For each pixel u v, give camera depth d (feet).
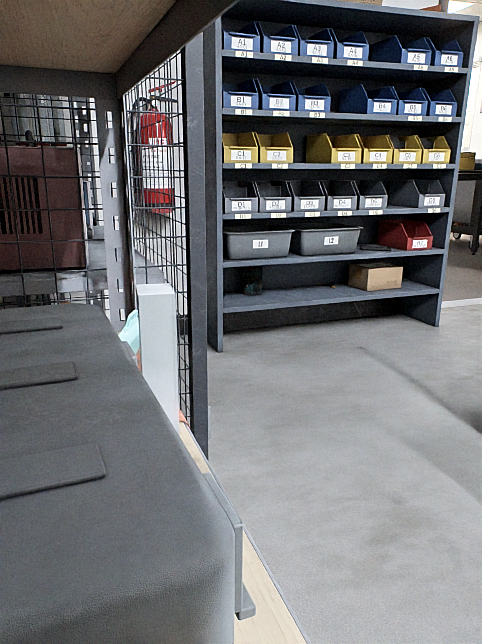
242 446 5.014
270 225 8.234
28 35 1.801
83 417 0.799
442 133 8.293
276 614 1.055
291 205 7.539
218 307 7.371
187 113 2.802
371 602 3.248
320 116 7.129
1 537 0.544
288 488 4.366
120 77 2.384
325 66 7.130
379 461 4.780
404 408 5.836
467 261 15.083
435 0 8.312
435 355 7.499
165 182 7.079
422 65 7.452
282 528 3.887
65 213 2.965
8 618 0.453
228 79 7.525
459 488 4.397
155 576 0.498
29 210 2.702
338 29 7.887
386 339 8.185
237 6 6.799
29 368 0.967
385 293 8.337
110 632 0.485
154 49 1.709
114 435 0.746
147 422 0.784
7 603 0.463
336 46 7.042
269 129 7.928
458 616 3.163
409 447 5.024
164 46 1.584
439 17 7.350
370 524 3.941
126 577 0.493
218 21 6.364
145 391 0.892
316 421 5.518
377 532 3.857
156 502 0.598
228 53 6.501
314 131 8.185
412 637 3.019
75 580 0.487
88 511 0.583
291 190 7.495
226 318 8.526
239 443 5.068
